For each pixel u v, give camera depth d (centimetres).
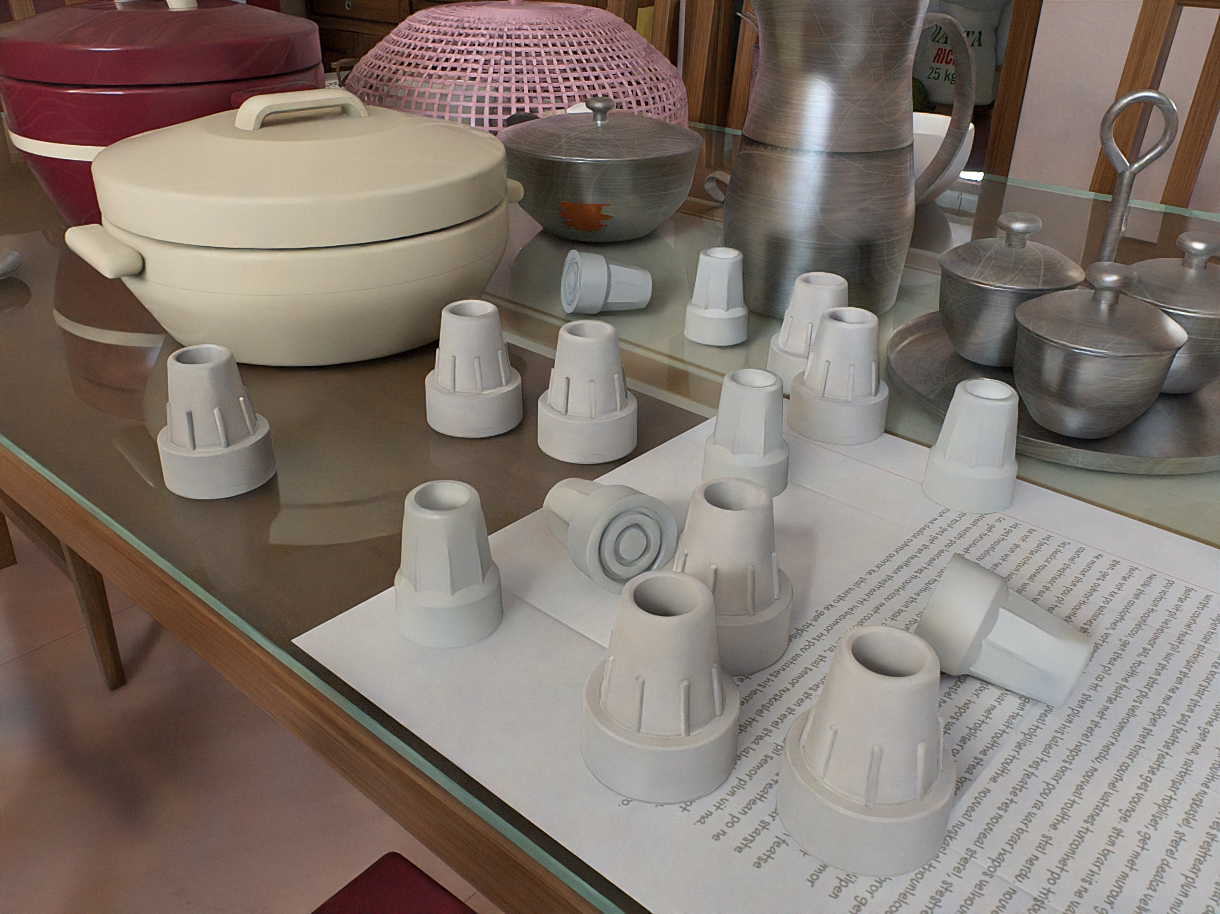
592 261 64.9
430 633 36.8
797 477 48.5
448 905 64.2
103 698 146.0
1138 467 48.9
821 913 27.7
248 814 128.1
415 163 56.5
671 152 76.1
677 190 78.7
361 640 37.4
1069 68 254.9
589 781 31.7
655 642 29.3
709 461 46.8
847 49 59.1
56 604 164.9
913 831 28.0
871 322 49.9
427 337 60.9
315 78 81.6
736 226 66.1
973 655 34.2
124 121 72.8
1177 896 28.3
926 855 28.8
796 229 63.1
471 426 51.3
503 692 35.1
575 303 65.1
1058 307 50.2
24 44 71.5
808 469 49.2
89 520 45.8
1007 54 262.4
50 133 74.1
